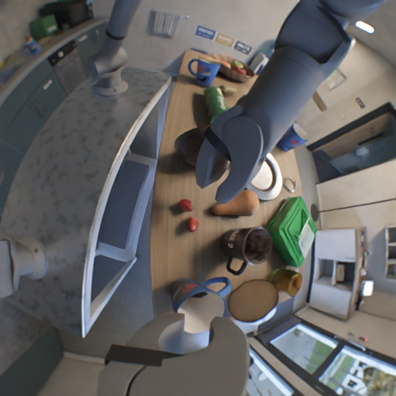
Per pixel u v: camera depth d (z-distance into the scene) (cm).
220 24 76.9
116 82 25.7
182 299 17.4
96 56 15.0
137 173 92.9
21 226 15.2
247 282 31.7
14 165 39.1
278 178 41.1
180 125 34.6
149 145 131.8
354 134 152.4
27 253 13.1
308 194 213.9
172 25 74.7
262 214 38.1
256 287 28.5
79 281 19.2
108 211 81.6
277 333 123.6
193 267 29.2
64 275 18.1
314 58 5.6
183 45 108.4
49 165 20.2
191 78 40.9
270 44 93.6
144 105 31.3
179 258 28.6
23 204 16.1
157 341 5.2
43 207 18.6
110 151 26.5
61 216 20.3
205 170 17.2
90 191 23.7
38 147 18.9
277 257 37.6
